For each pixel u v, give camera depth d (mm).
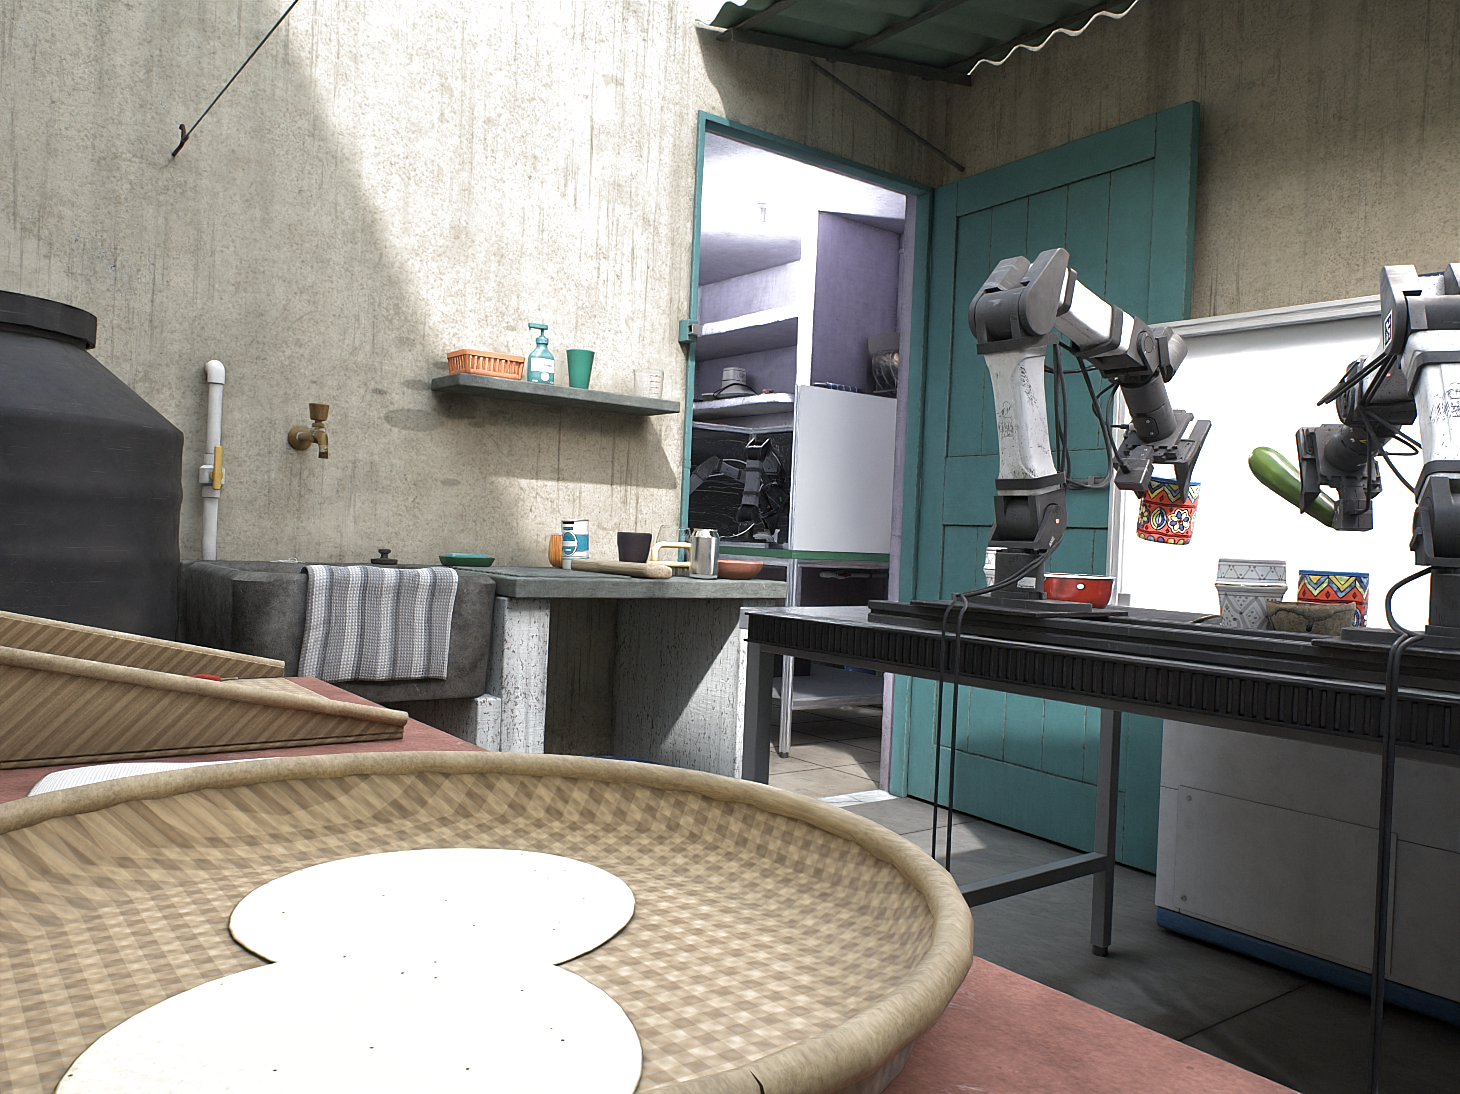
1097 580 1687
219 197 2366
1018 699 3316
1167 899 2465
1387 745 942
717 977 365
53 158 2180
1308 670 1062
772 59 3268
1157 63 3101
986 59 3516
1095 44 3266
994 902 2644
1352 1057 1899
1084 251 3168
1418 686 988
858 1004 344
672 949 388
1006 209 3424
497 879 452
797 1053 233
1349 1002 2136
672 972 368
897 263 6383
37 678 631
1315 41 2755
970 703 3479
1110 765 2313
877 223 6211
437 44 2646
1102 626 1237
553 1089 285
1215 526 2196
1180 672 1122
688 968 372
